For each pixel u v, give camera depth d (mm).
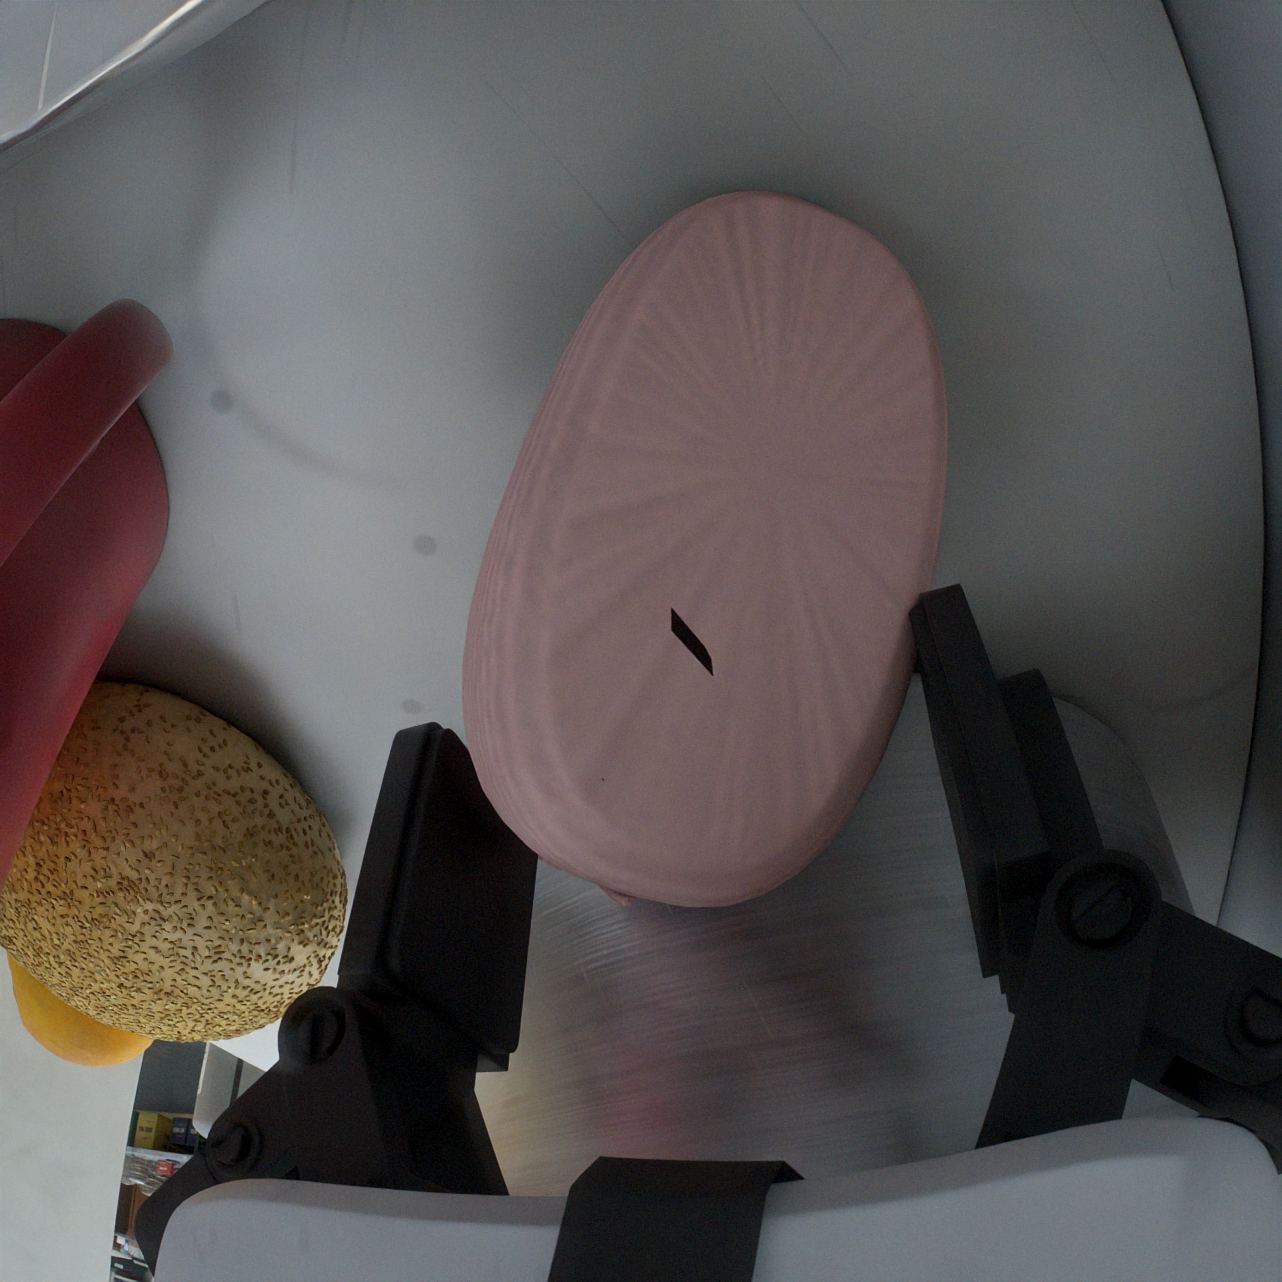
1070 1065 57
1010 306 135
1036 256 127
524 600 90
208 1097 1597
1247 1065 52
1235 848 270
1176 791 234
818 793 92
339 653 193
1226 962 60
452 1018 100
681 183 123
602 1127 139
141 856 170
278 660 195
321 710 206
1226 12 73
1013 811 74
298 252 129
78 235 120
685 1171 53
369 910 96
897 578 99
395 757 114
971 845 75
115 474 138
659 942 160
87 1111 1246
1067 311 134
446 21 102
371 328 140
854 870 155
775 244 105
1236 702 206
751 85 110
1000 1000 131
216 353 141
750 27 103
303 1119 80
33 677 114
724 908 158
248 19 97
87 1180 1153
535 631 89
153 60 58
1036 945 66
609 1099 142
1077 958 64
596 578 91
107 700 185
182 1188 85
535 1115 151
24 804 114
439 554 175
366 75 107
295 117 111
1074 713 193
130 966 176
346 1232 55
